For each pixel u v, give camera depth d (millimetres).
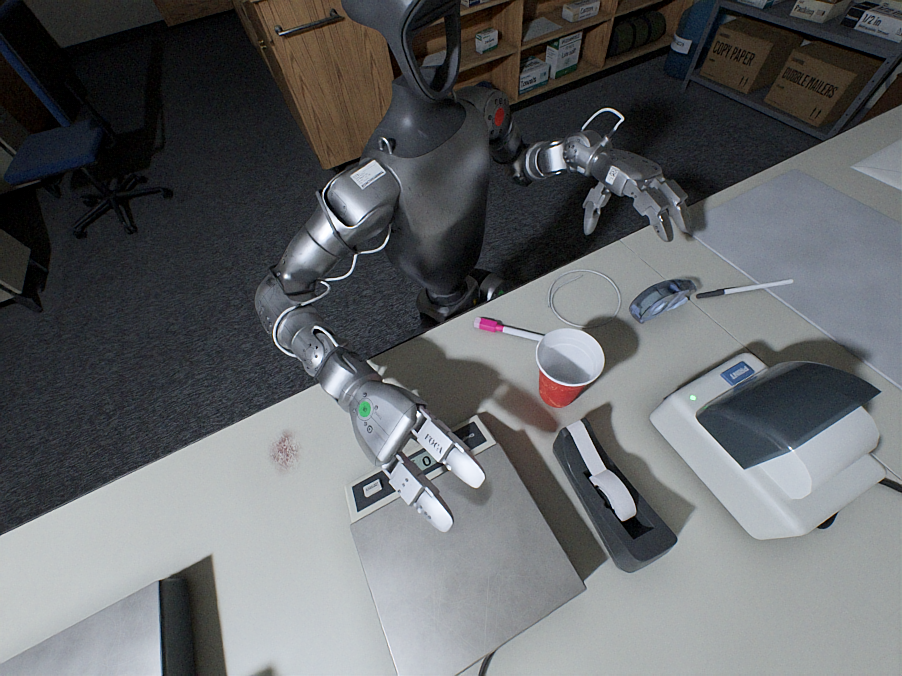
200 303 1941
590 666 371
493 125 591
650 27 2656
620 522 401
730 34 2194
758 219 663
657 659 369
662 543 367
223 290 1975
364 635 403
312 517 473
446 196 533
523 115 2606
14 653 426
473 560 385
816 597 382
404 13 359
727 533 419
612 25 2451
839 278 580
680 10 2686
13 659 379
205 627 421
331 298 1868
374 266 1959
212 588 441
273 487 498
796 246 622
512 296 630
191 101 3272
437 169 507
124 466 1496
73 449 1560
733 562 405
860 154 732
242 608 427
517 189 2180
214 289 1986
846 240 618
